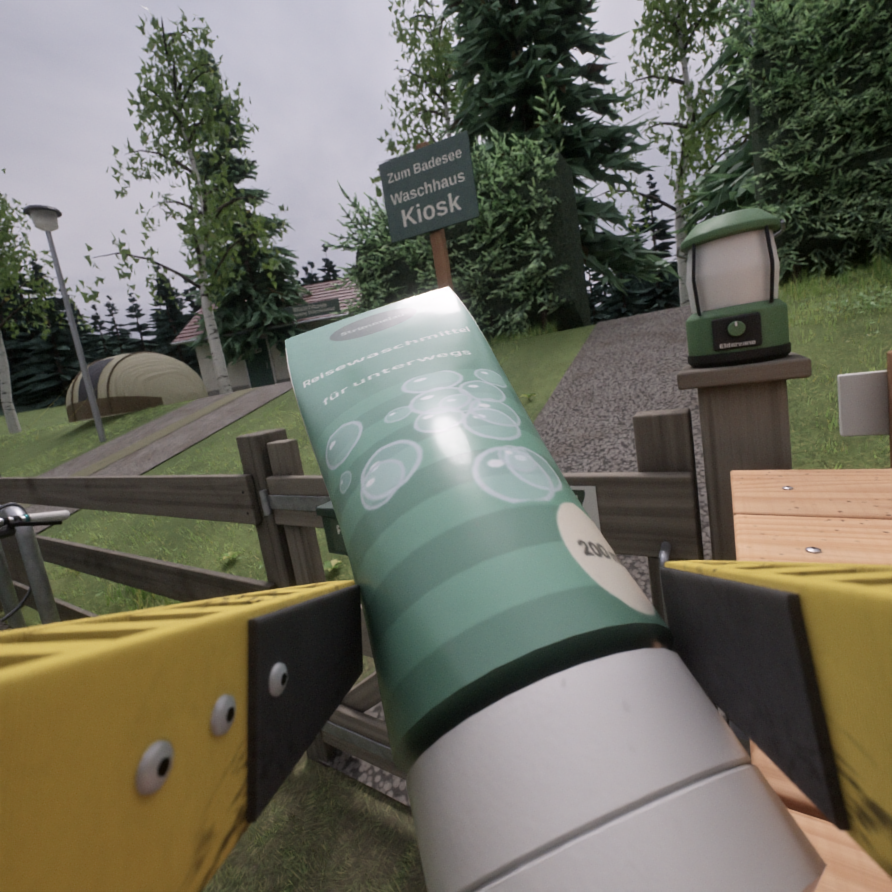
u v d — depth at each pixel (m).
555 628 0.051
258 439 1.070
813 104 3.654
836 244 3.866
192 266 9.749
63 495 1.793
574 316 5.308
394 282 6.299
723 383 0.524
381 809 1.051
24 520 1.329
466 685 0.050
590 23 8.111
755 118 4.104
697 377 0.537
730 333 0.511
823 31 3.597
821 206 3.713
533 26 7.614
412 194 2.831
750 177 7.284
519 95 7.947
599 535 0.070
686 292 15.351
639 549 0.624
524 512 0.065
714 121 15.166
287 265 16.717
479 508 0.066
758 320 0.502
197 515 1.244
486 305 5.669
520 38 8.238
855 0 3.419
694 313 0.567
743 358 0.518
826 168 3.652
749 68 4.363
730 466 0.554
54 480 1.815
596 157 7.522
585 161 7.664
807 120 3.531
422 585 0.061
